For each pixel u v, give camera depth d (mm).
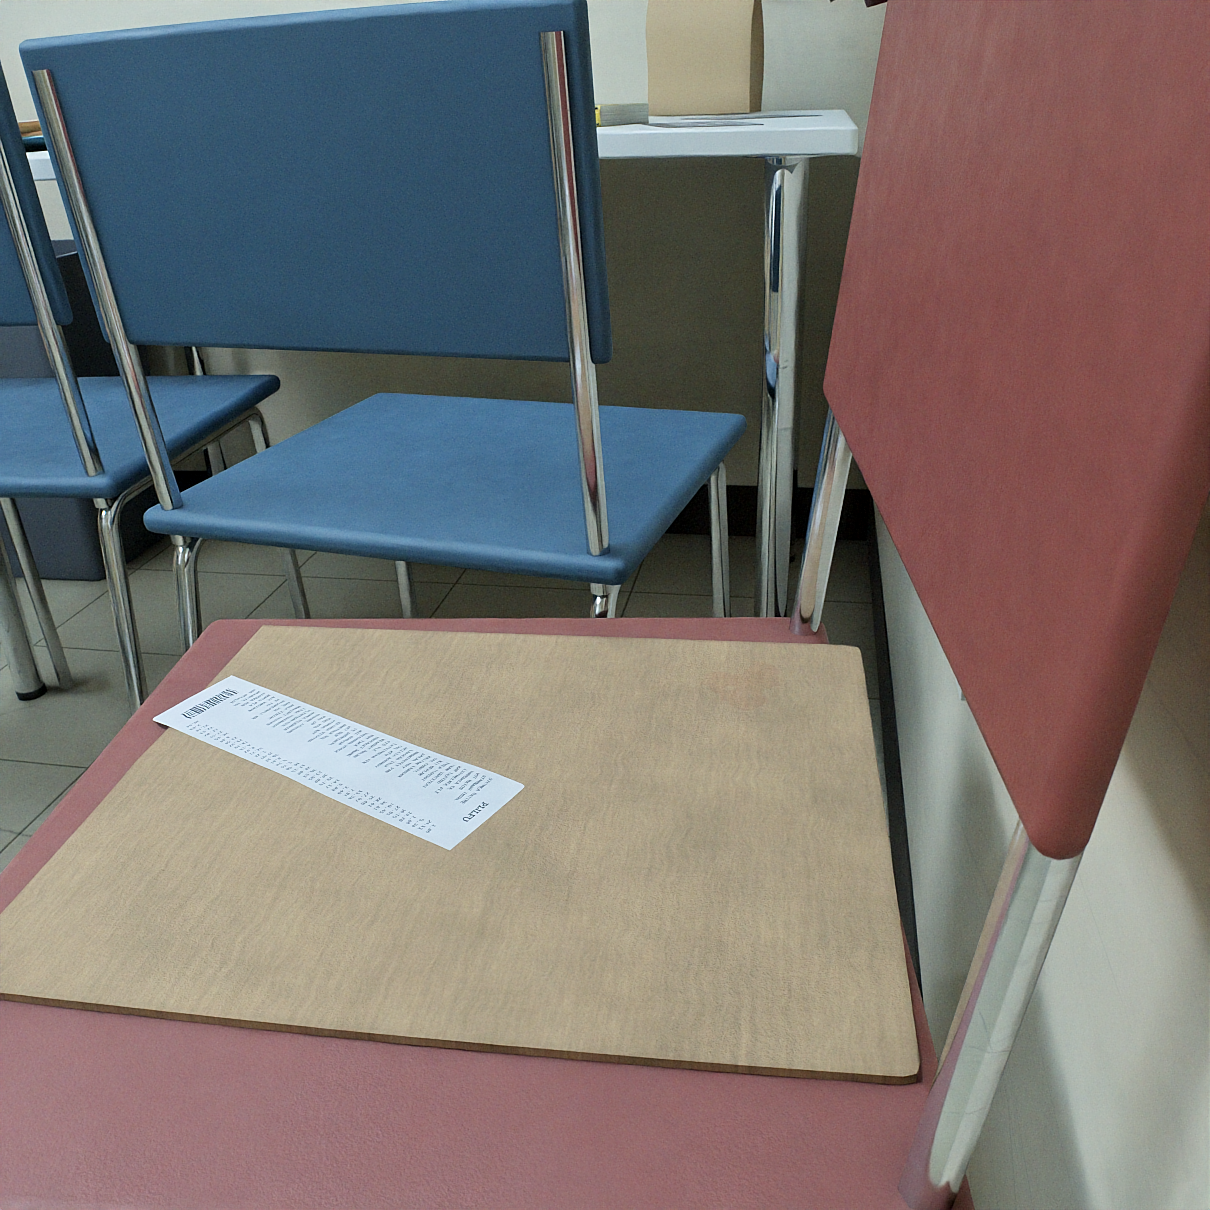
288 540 863
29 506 1887
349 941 429
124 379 843
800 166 1081
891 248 470
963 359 345
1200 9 204
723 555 1146
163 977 413
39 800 1329
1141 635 222
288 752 554
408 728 573
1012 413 294
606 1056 375
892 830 1191
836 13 1638
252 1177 338
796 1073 367
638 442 1028
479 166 667
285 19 658
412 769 535
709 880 456
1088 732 234
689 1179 334
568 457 993
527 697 598
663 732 561
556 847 479
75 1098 367
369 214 708
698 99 1504
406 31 637
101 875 469
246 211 737
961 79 379
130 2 1812
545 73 620
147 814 509
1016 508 284
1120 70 241
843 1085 364
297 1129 354
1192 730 308
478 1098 364
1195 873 298
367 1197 331
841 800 501
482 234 690
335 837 490
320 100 677
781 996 396
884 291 476
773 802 502
